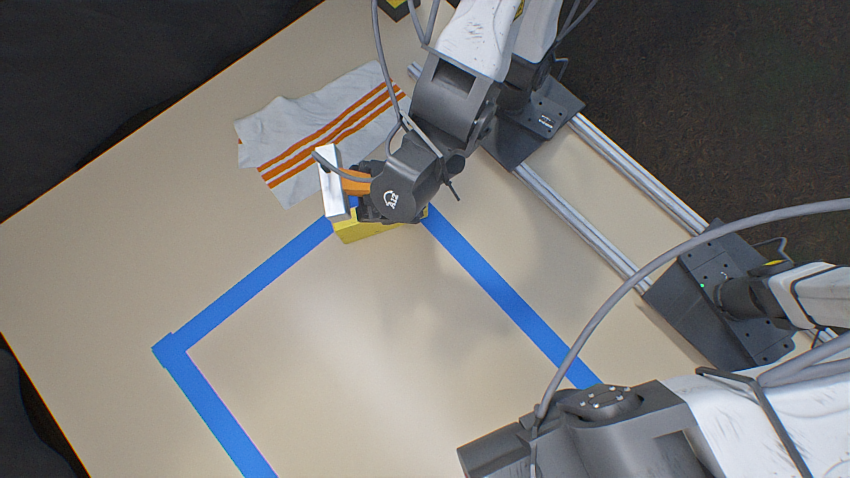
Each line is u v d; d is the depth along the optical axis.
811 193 1.426
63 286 0.599
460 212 0.630
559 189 0.641
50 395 0.558
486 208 0.632
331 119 0.671
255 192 0.639
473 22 0.310
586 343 0.577
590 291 0.597
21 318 0.586
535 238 0.619
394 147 0.660
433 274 0.604
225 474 0.532
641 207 0.632
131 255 0.611
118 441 0.542
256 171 0.649
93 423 0.548
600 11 1.639
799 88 1.542
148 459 0.537
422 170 0.345
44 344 0.576
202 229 0.623
